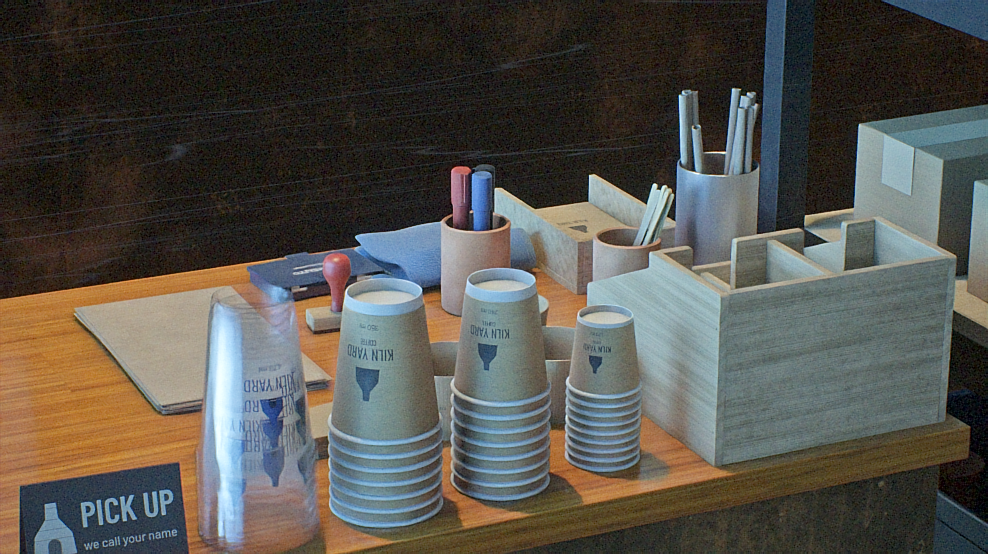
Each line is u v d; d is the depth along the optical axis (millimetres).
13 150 3397
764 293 2027
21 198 3424
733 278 2148
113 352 2269
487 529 1960
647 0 3753
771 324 2040
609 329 2015
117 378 2235
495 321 1954
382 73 3600
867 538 2158
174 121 3485
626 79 3780
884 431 2126
